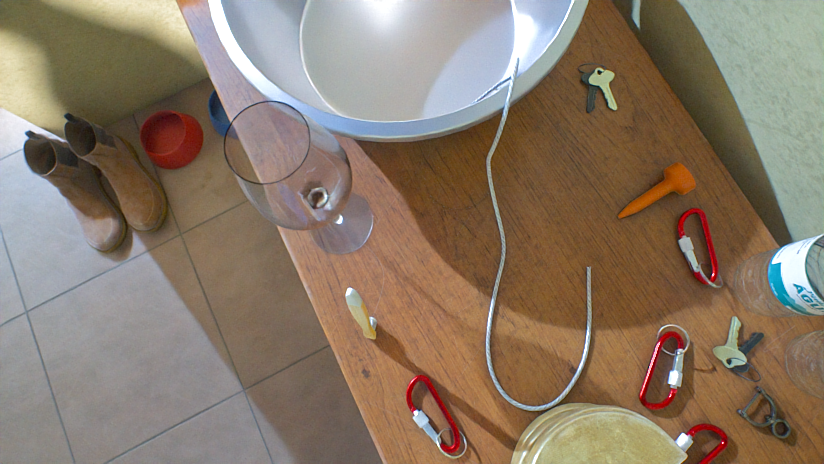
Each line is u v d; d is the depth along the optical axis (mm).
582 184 541
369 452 1231
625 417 397
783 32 435
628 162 543
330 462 1231
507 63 571
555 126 556
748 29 467
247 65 445
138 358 1307
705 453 481
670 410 490
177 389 1286
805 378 490
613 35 575
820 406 484
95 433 1274
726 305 508
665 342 504
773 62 459
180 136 1421
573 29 438
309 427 1250
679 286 514
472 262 530
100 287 1351
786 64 448
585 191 539
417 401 504
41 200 1411
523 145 553
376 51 583
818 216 495
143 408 1280
